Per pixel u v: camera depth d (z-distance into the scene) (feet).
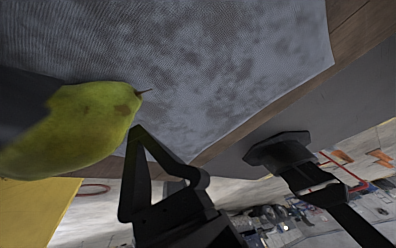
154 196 8.750
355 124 1.297
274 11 0.294
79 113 0.213
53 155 0.197
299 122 1.048
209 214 0.204
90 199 6.992
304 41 0.360
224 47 0.330
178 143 0.585
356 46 0.411
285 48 0.363
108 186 6.329
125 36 0.273
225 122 0.544
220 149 0.710
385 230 37.810
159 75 0.347
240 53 0.349
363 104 1.050
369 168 19.310
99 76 0.318
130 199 0.242
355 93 0.919
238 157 1.294
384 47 0.678
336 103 0.960
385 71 0.815
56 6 0.223
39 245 1.188
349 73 0.763
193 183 0.228
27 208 1.161
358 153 11.605
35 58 0.268
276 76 0.427
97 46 0.275
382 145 11.307
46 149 0.190
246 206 21.821
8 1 0.209
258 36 0.326
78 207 7.446
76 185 1.376
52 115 0.193
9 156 0.183
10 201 1.117
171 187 6.796
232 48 0.335
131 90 0.307
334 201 0.851
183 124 0.503
